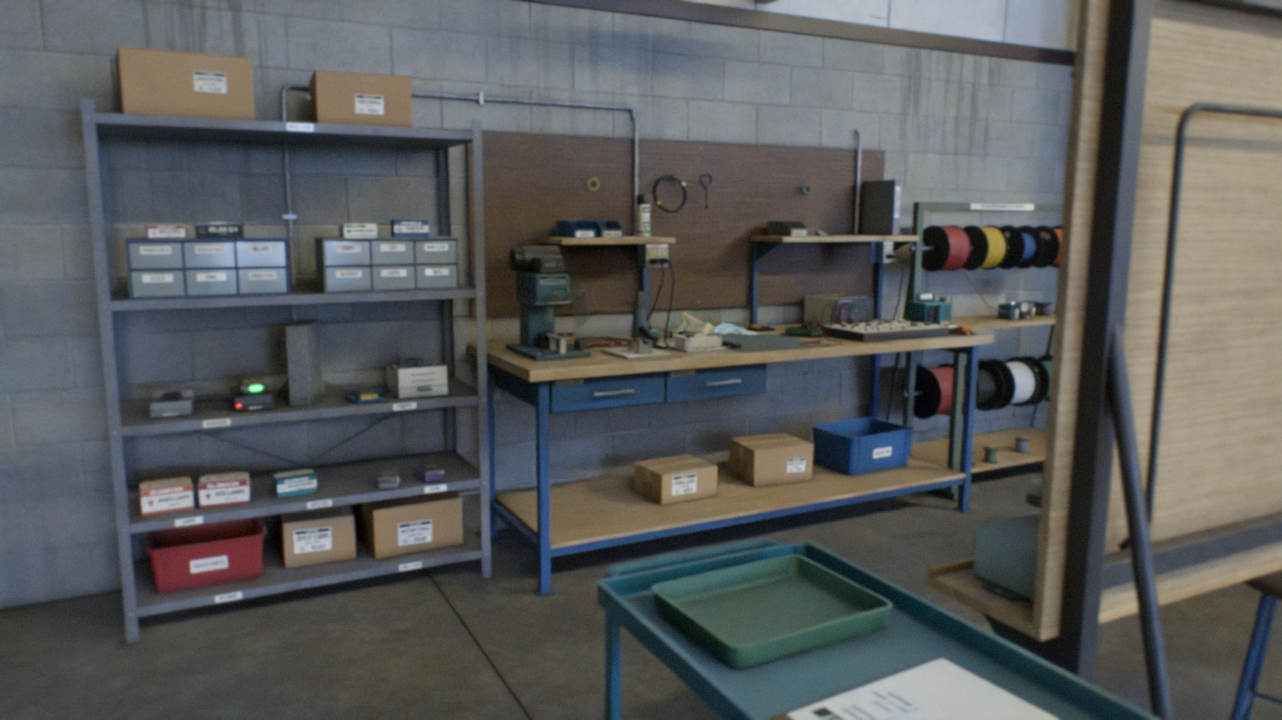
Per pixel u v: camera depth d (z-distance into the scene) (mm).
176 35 3333
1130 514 1297
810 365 4897
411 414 3929
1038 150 5468
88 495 3408
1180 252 1420
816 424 4623
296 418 3216
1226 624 3240
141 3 3270
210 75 3019
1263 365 1570
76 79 3212
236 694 2739
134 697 2720
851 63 4744
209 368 3537
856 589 1443
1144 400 1430
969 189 5252
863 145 4855
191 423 3063
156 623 3216
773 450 4214
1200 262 1447
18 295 3221
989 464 4799
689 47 4300
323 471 3662
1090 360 1331
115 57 3072
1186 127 1304
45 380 3294
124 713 2632
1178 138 1307
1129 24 1244
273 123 3051
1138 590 1294
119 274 3354
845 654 1297
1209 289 1468
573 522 3708
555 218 4082
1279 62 1470
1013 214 5445
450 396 3497
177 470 3536
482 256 3443
